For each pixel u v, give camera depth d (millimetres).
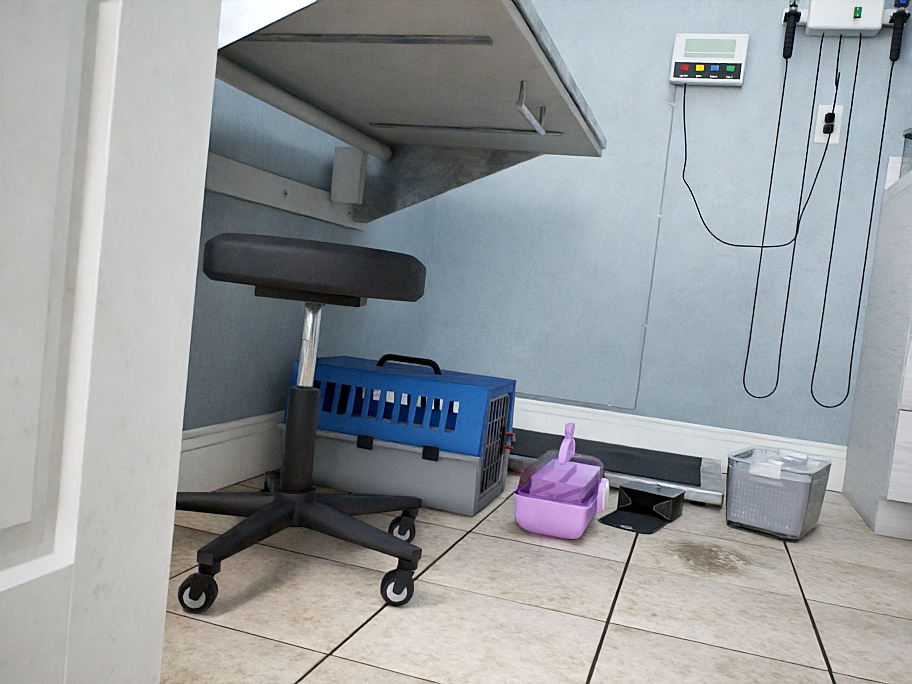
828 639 1235
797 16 2375
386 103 1635
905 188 2089
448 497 1701
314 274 1119
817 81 2423
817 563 1641
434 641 1074
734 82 2449
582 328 2653
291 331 1930
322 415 1775
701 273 2537
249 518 1197
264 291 1210
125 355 619
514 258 2716
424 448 1681
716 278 2524
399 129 1887
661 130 2563
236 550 1123
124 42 576
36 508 563
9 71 490
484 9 1039
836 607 1386
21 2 492
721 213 2515
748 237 2493
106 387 603
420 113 1692
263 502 1294
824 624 1298
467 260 2766
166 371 669
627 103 2592
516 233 2712
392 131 1921
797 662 1136
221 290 1633
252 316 1756
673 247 2561
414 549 1177
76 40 546
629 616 1240
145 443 654
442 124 1778
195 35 650
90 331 583
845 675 1110
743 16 2481
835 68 2407
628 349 2611
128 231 605
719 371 2528
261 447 1834
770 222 2473
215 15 671
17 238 511
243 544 1139
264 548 1363
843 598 1438
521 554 1487
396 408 1730
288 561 1314
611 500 1993
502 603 1236
